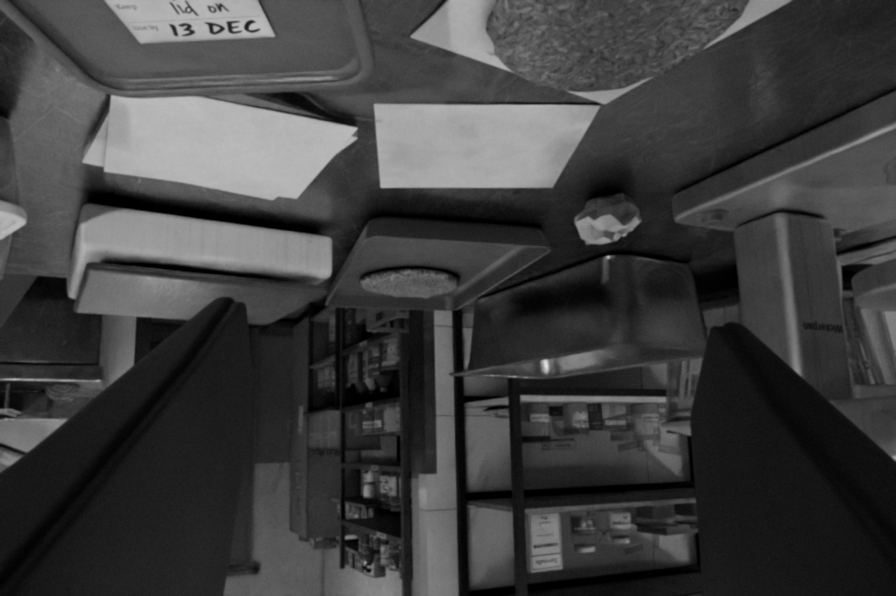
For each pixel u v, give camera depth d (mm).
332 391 4941
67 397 1789
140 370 56
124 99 369
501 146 454
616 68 342
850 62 362
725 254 735
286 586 5964
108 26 221
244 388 71
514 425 2322
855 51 352
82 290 575
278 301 632
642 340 692
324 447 5228
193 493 58
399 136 436
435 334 2780
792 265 515
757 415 57
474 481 2743
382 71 360
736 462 61
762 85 384
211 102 373
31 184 504
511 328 843
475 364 899
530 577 2774
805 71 370
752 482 58
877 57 358
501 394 2856
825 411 54
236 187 495
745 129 438
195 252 556
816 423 52
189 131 406
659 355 827
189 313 679
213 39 228
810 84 384
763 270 531
